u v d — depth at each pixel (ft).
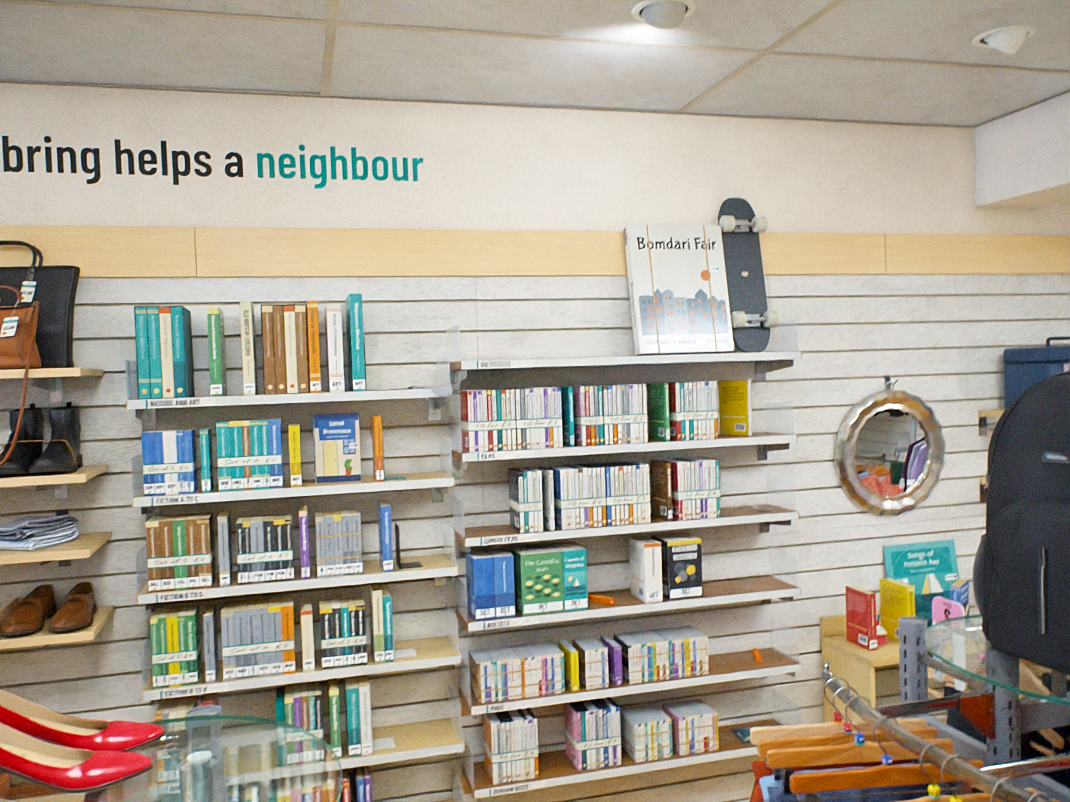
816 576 10.747
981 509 11.344
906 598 10.242
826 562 10.778
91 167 8.645
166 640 8.220
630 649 9.510
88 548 7.805
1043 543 4.889
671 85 9.207
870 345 10.871
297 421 9.140
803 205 10.658
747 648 10.528
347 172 9.271
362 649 8.686
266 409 9.059
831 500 10.777
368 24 7.329
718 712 10.448
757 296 10.220
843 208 10.799
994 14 7.599
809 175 10.670
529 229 9.791
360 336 8.551
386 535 8.722
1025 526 4.990
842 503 10.818
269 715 9.132
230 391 8.965
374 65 8.316
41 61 7.961
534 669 9.236
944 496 11.195
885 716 5.057
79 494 8.627
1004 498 5.205
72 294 8.320
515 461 9.746
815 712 10.784
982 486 11.331
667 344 9.716
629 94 9.464
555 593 9.252
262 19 7.157
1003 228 11.408
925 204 11.098
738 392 10.026
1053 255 11.499
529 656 9.254
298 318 8.398
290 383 8.393
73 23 7.149
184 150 8.859
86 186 8.637
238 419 8.991
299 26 7.359
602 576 10.037
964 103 10.196
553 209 9.857
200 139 8.896
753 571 10.526
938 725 6.027
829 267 10.656
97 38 7.476
